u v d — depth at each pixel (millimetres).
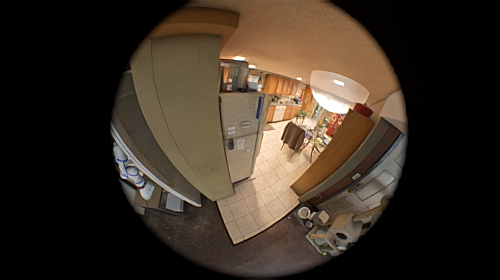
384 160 387
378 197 352
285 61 860
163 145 372
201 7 89
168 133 364
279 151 2566
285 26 217
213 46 267
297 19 154
